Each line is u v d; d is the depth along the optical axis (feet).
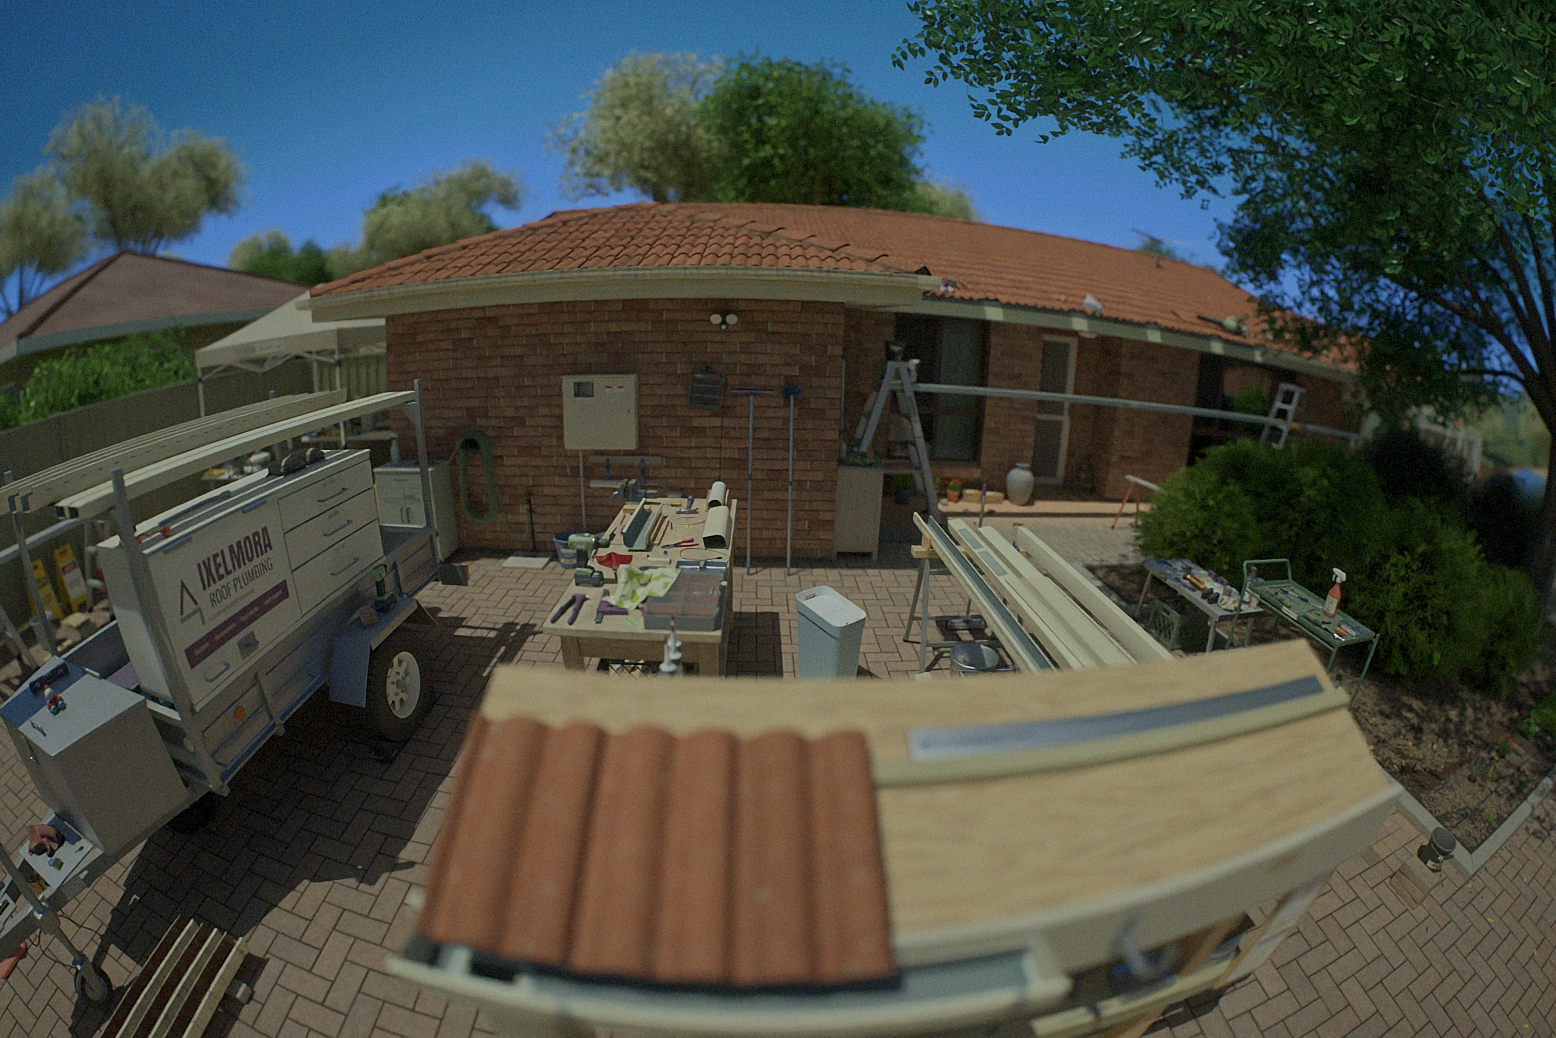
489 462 16.267
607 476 16.497
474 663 11.403
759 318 15.703
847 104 45.262
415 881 6.020
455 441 16.297
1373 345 13.845
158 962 2.926
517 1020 2.281
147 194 43.868
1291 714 3.259
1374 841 5.518
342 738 8.415
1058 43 8.384
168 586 4.298
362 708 7.800
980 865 2.751
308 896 5.185
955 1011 1.997
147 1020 2.085
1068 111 8.702
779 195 52.172
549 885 2.376
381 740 8.196
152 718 4.134
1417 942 3.393
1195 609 14.100
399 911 5.481
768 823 2.772
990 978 2.368
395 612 8.622
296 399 9.443
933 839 2.891
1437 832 4.628
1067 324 21.175
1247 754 3.134
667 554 9.946
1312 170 10.786
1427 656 8.507
